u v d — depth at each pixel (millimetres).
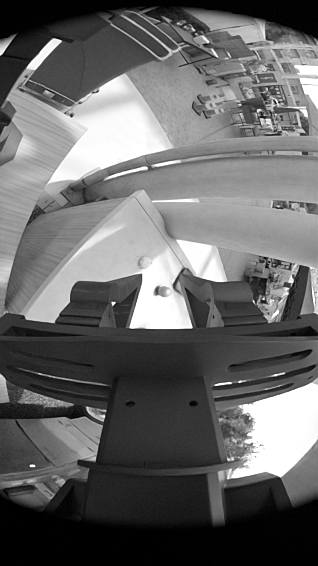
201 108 1862
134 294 132
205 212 507
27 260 516
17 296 389
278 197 593
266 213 407
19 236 375
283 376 53
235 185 628
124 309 120
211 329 63
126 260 511
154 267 619
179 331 62
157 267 632
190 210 539
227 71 1663
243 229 438
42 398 1162
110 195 1039
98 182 1102
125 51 231
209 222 497
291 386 56
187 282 129
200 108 1866
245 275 6429
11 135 244
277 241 390
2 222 330
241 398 56
